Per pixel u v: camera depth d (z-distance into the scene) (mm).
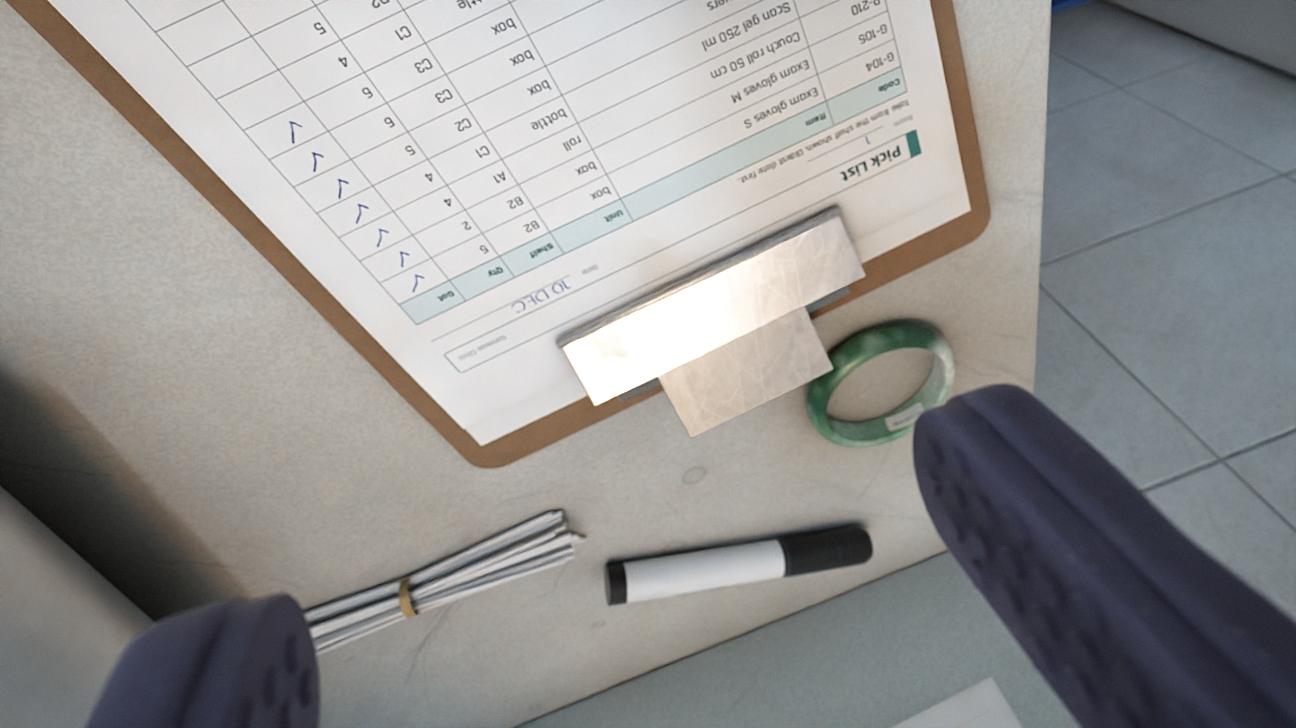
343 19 188
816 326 296
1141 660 51
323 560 293
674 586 336
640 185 236
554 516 311
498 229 231
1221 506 421
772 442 327
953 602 395
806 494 354
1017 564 64
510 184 224
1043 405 73
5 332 212
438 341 247
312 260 219
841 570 399
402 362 247
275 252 217
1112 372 507
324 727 350
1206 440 454
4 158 188
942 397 322
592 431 294
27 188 193
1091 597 55
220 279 220
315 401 252
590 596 352
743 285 261
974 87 256
